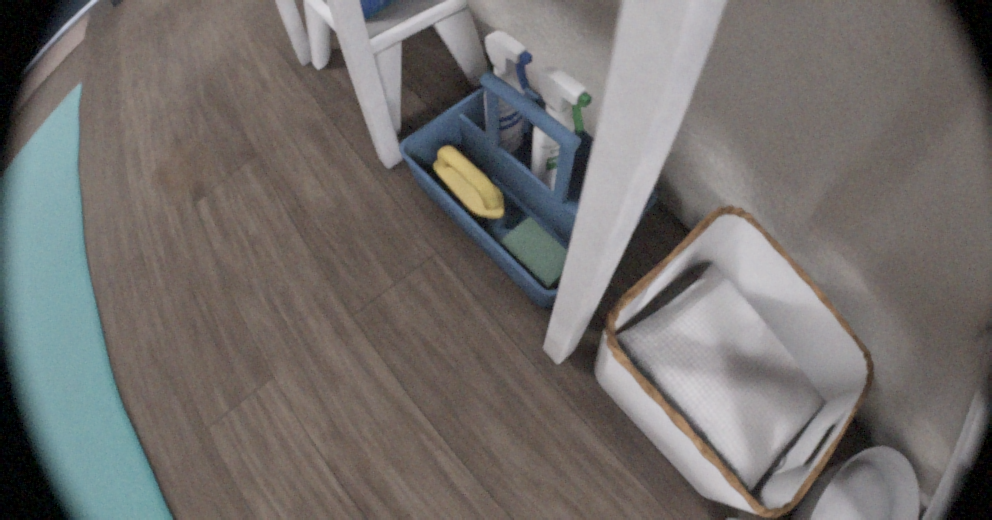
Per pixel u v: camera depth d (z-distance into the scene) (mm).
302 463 647
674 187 791
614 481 640
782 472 518
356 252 809
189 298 768
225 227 835
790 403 543
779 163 556
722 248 680
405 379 713
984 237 293
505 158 779
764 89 505
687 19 168
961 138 279
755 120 550
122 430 629
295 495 623
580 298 468
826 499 587
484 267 795
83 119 1041
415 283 783
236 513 598
